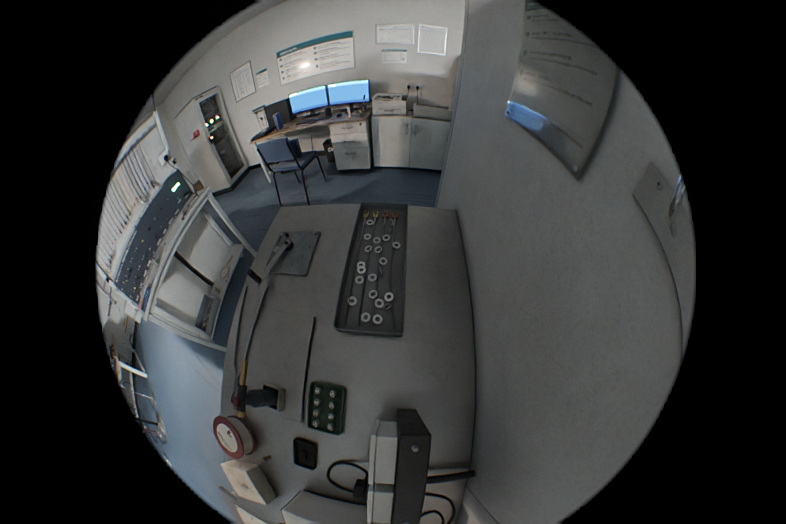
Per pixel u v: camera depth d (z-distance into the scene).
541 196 0.184
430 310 0.420
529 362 0.187
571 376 0.109
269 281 0.447
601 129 0.056
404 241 0.514
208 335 0.876
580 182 0.111
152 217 0.372
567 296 0.142
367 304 0.422
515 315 0.244
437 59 1.186
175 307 0.685
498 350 0.277
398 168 2.203
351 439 0.268
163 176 0.389
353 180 2.072
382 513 0.092
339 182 2.058
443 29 0.756
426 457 0.145
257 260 0.481
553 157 0.144
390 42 1.004
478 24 0.129
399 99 1.435
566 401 0.101
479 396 0.304
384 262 0.476
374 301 0.421
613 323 0.074
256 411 0.269
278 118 1.446
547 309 0.173
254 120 1.705
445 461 0.239
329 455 0.241
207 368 0.901
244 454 0.173
